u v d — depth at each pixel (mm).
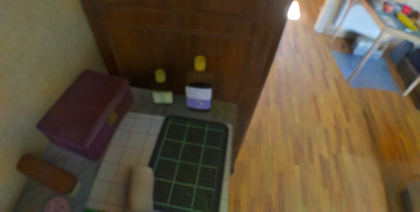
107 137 488
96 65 686
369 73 2066
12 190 398
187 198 425
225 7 479
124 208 407
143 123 540
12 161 398
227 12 488
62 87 541
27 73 417
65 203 379
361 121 1652
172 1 488
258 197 1254
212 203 420
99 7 524
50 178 395
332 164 1402
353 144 1508
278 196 1260
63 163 459
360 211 1189
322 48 2294
